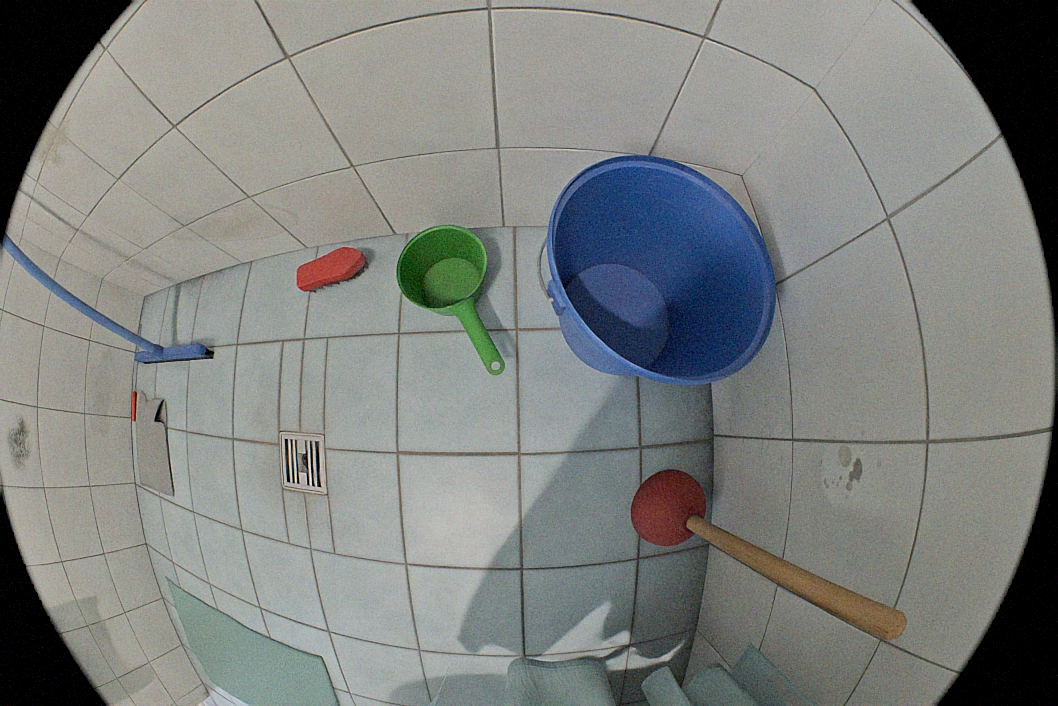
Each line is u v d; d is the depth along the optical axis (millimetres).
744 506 409
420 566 490
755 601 327
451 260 562
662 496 461
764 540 346
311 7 120
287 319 547
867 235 182
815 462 275
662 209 410
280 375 533
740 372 444
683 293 498
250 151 275
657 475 504
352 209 467
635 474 516
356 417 524
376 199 453
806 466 290
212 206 348
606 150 370
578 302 552
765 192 331
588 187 352
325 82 218
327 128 286
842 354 241
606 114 306
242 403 522
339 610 469
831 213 226
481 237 571
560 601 483
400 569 487
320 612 465
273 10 102
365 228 532
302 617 460
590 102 289
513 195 477
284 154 305
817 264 266
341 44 177
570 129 335
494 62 236
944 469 94
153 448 487
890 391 173
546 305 554
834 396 253
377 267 562
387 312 550
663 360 503
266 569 473
